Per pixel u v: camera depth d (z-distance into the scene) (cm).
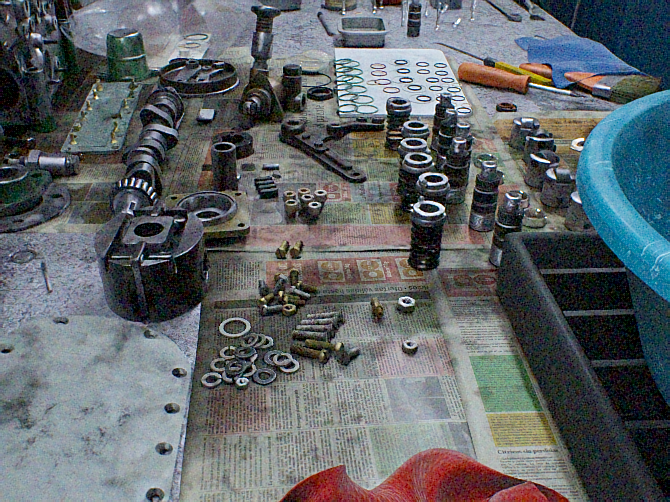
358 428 46.7
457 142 70.1
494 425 47.1
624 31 306.7
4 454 41.4
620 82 101.4
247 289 59.8
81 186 75.4
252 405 48.3
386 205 72.7
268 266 62.9
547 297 49.6
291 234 67.6
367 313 57.3
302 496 38.6
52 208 70.6
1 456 41.3
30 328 50.6
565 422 45.5
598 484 40.8
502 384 50.4
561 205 72.7
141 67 103.4
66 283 60.5
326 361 52.3
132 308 55.4
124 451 43.6
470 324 56.2
